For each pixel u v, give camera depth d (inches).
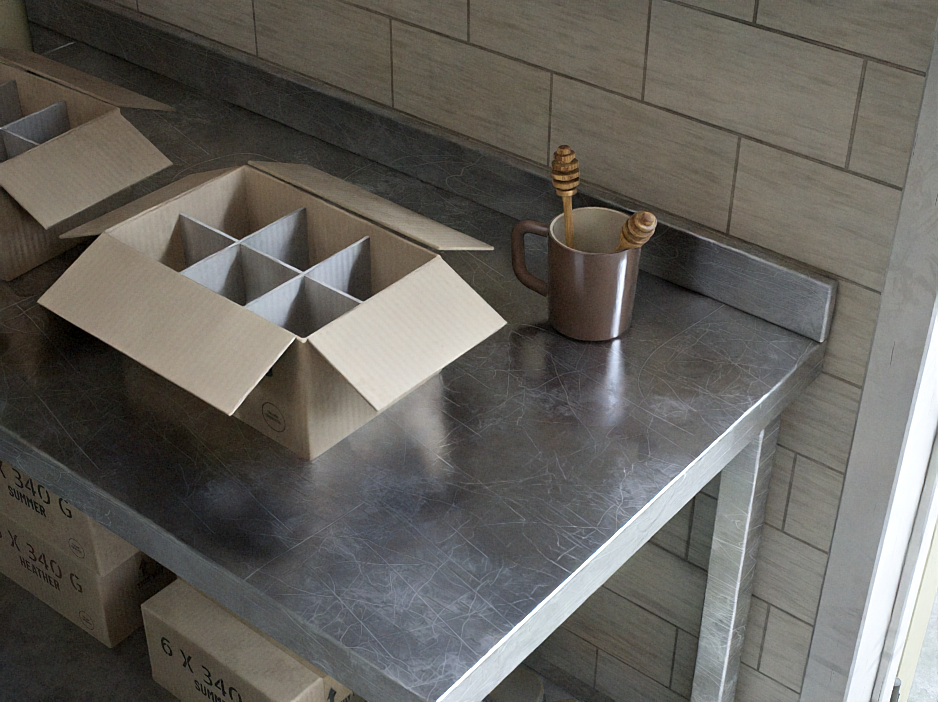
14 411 46.90
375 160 60.63
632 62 50.66
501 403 47.35
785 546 56.59
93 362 49.10
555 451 45.37
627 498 43.59
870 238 47.73
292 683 60.30
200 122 63.62
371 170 60.14
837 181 47.54
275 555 41.53
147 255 48.84
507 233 56.08
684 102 50.02
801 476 54.40
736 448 47.36
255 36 62.97
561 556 41.55
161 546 42.80
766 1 46.19
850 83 45.61
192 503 43.32
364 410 46.14
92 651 68.20
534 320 51.25
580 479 44.29
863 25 44.42
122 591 67.41
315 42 60.68
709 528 58.85
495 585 40.59
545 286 51.10
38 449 45.36
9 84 57.47
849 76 45.52
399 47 57.65
